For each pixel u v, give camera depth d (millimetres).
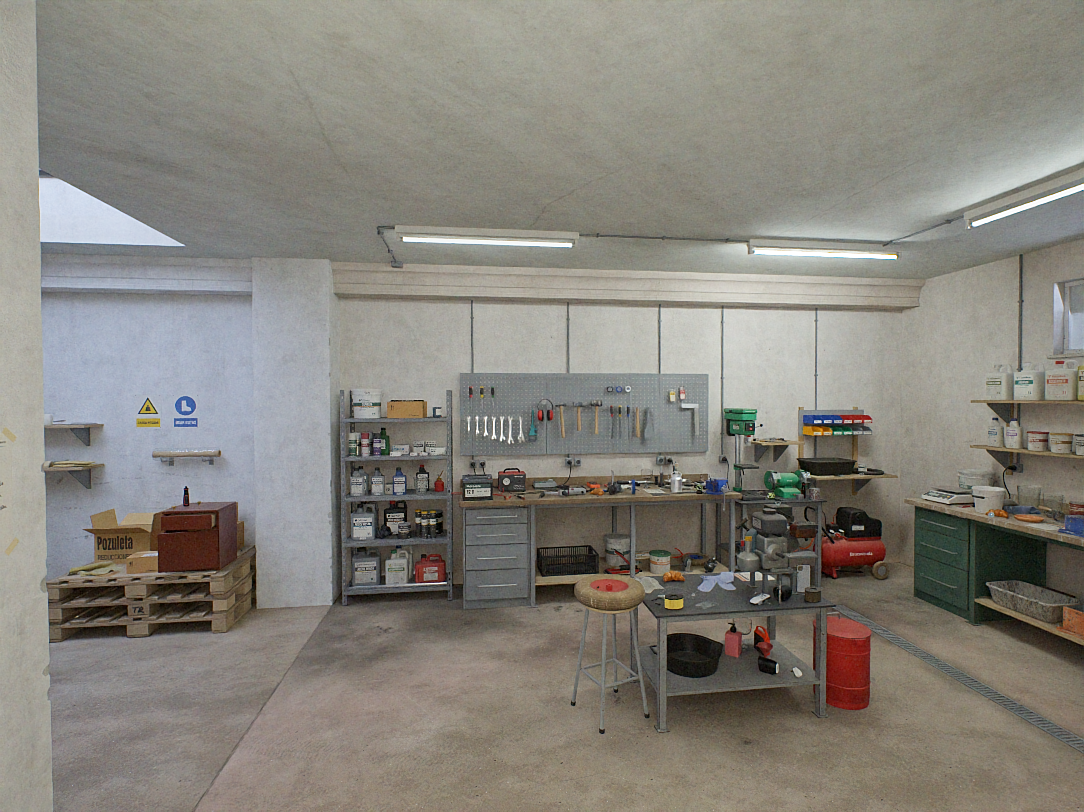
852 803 2322
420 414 4691
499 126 2310
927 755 2631
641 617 4296
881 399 5646
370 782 2459
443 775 2504
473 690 3232
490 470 5106
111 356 4644
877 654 3665
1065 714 2963
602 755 2641
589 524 5246
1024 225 3665
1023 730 2823
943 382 5163
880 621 4203
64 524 4620
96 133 2356
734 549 4752
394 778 2485
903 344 5640
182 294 4708
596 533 5258
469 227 3683
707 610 2847
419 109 2171
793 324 5495
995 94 2071
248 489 4816
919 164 2697
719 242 4057
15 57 1409
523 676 3393
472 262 4638
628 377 5222
